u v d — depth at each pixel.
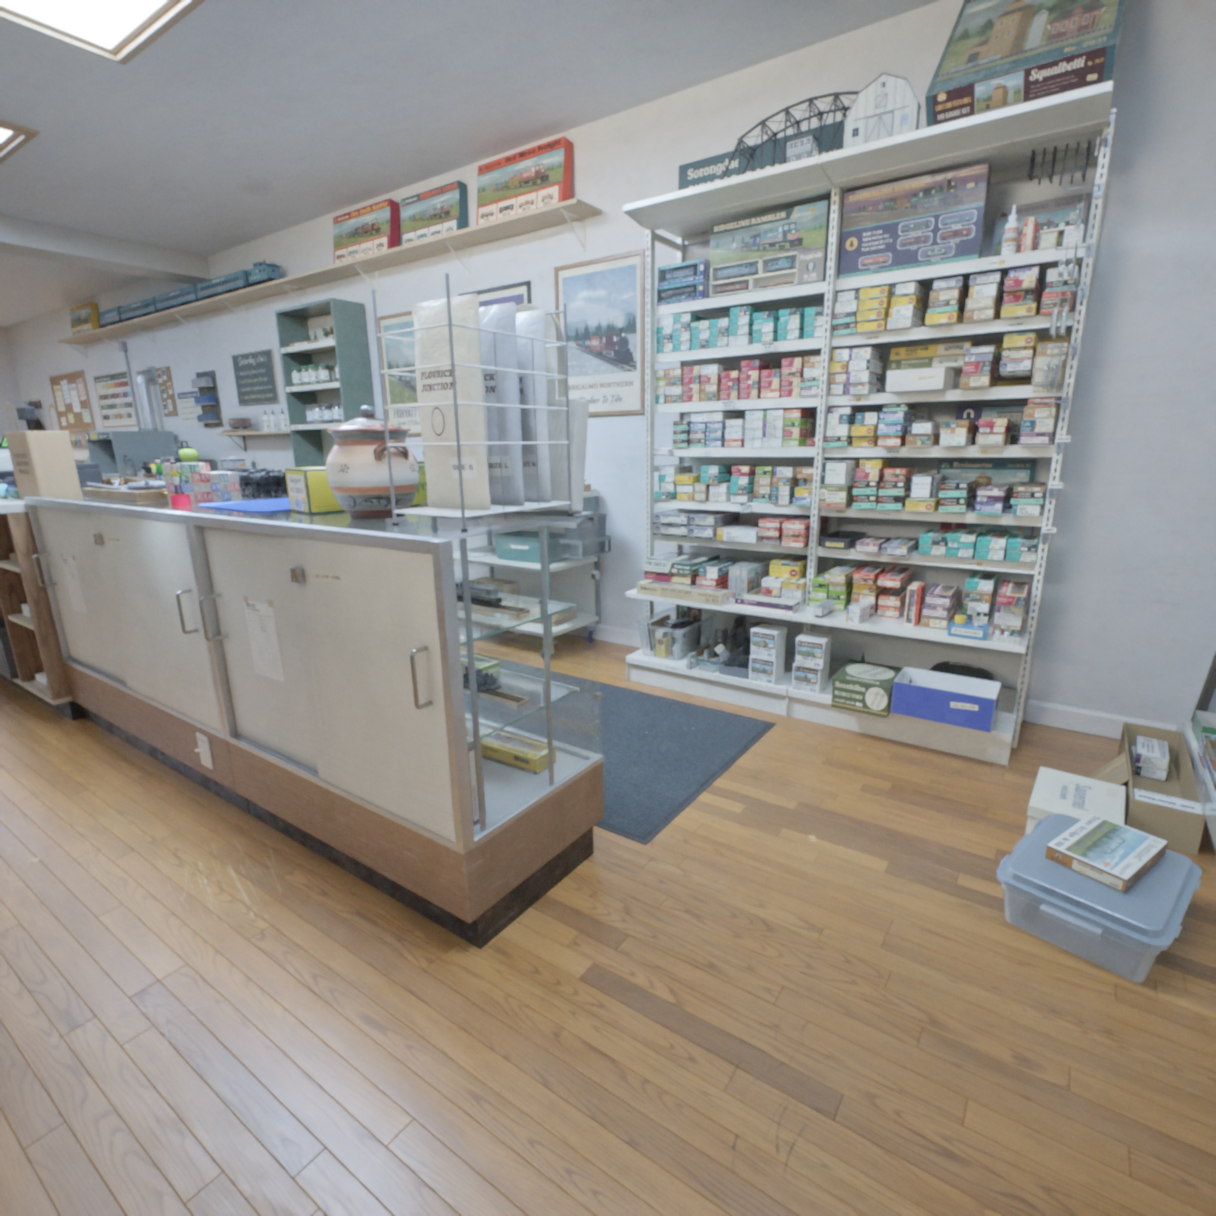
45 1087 1.196
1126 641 2.446
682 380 2.950
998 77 1.882
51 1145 1.096
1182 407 2.220
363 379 4.475
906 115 2.101
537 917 1.608
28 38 2.500
